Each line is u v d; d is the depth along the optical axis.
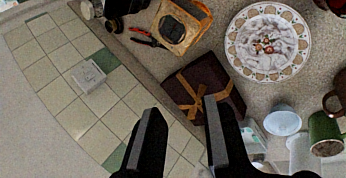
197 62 0.316
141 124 0.065
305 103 0.240
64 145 0.309
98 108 0.393
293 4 0.157
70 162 0.300
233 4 0.225
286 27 0.175
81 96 0.378
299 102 0.250
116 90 0.445
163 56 0.434
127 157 0.056
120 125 0.409
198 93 0.363
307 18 0.153
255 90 0.316
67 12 0.442
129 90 0.469
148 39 0.422
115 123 0.404
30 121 0.278
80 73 0.363
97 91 0.410
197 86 0.353
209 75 0.308
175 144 0.478
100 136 0.366
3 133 0.222
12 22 0.310
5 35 0.282
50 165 0.268
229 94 0.314
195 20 0.194
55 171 0.269
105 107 0.406
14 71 0.286
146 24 0.385
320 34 0.151
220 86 0.309
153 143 0.061
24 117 0.271
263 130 0.375
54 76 0.351
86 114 0.368
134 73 0.494
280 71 0.224
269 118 0.271
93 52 0.448
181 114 0.530
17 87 0.281
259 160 0.424
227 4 0.231
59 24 0.409
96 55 0.450
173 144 0.474
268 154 0.425
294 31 0.167
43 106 0.312
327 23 0.133
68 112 0.342
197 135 0.531
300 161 0.237
